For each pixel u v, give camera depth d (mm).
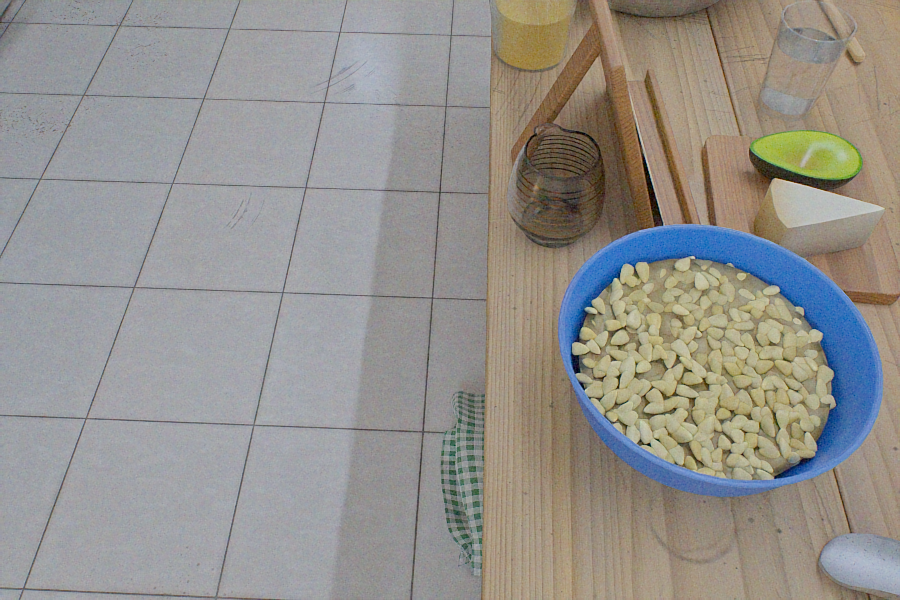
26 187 2079
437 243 1965
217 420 1657
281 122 2245
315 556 1481
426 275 1902
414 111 2277
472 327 1808
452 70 2397
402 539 1502
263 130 2223
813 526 585
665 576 562
